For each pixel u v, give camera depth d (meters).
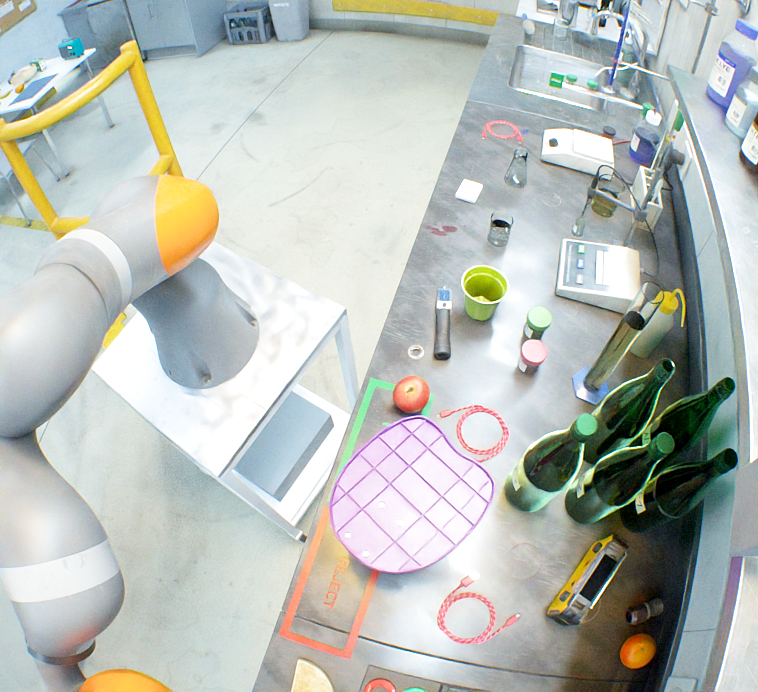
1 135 1.444
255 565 1.586
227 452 0.908
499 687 0.643
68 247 0.466
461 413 0.904
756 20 0.599
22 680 1.215
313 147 2.722
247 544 1.626
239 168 2.660
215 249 1.173
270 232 2.374
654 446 0.539
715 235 0.826
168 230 0.625
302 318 1.057
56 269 0.394
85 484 1.728
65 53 2.413
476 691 0.634
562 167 1.258
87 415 1.891
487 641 0.690
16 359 0.312
